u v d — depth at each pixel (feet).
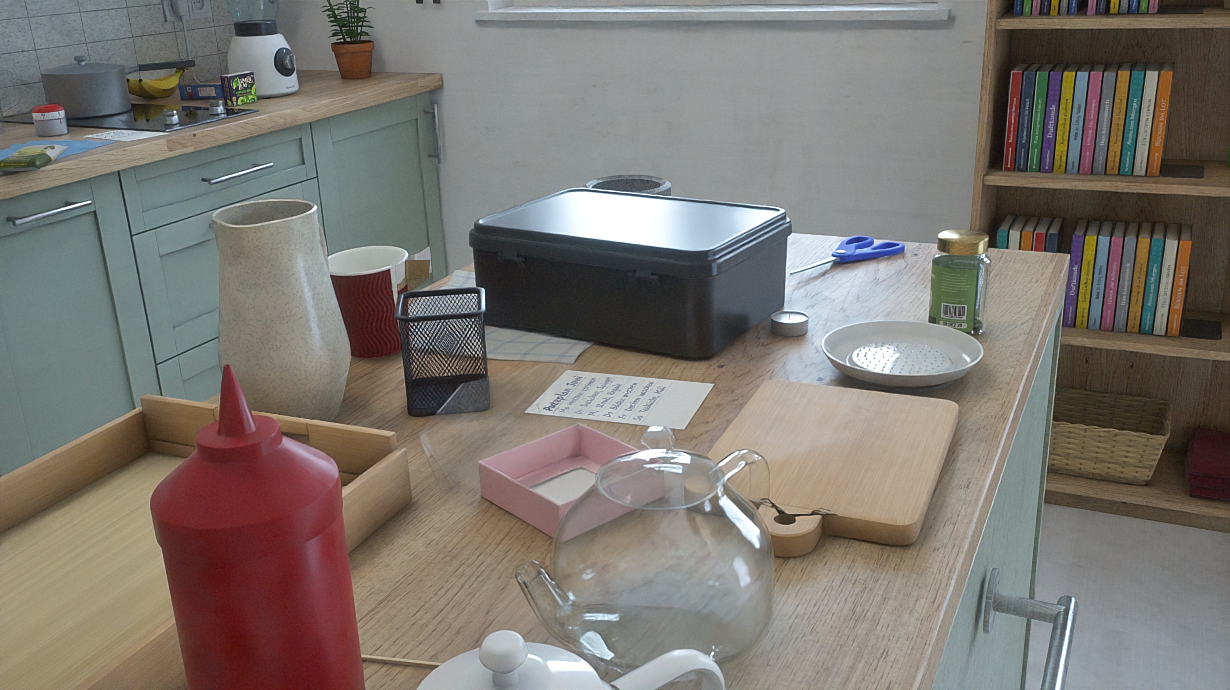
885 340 3.748
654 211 4.181
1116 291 8.200
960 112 8.973
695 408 3.376
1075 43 8.404
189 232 8.388
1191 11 7.592
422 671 2.248
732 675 2.199
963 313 3.792
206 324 8.642
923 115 9.098
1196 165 8.124
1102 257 8.163
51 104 8.192
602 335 3.878
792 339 3.893
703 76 9.755
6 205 7.054
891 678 2.174
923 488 2.745
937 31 8.850
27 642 2.355
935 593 2.434
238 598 1.608
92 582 2.559
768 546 2.204
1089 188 7.870
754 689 2.157
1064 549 8.189
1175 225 8.304
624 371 3.678
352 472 2.921
